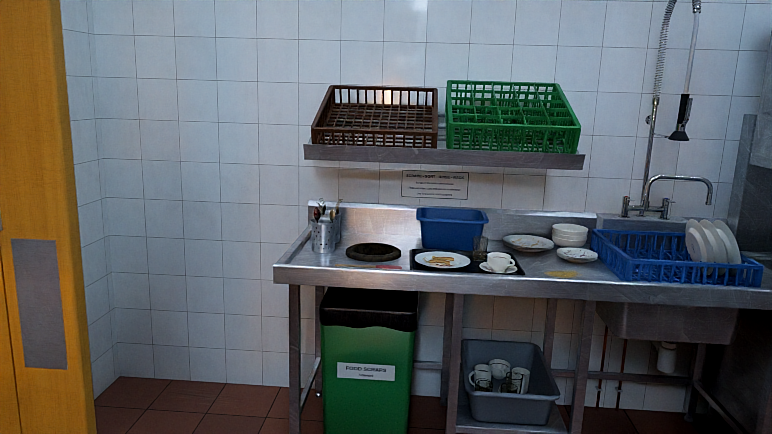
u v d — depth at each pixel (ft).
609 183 8.988
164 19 8.955
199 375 10.221
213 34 8.949
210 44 8.985
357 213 9.288
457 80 8.543
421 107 8.756
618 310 7.536
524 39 8.630
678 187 8.924
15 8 3.691
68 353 4.191
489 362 9.150
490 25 8.624
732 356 8.620
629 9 8.436
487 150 7.534
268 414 9.280
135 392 9.816
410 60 8.815
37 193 3.946
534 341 9.628
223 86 9.108
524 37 8.625
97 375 9.608
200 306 9.938
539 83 8.442
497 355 9.302
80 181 8.886
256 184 9.406
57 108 3.820
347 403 7.973
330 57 8.893
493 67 8.748
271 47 8.926
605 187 9.006
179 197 9.550
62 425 4.324
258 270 9.720
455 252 8.244
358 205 9.286
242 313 9.908
